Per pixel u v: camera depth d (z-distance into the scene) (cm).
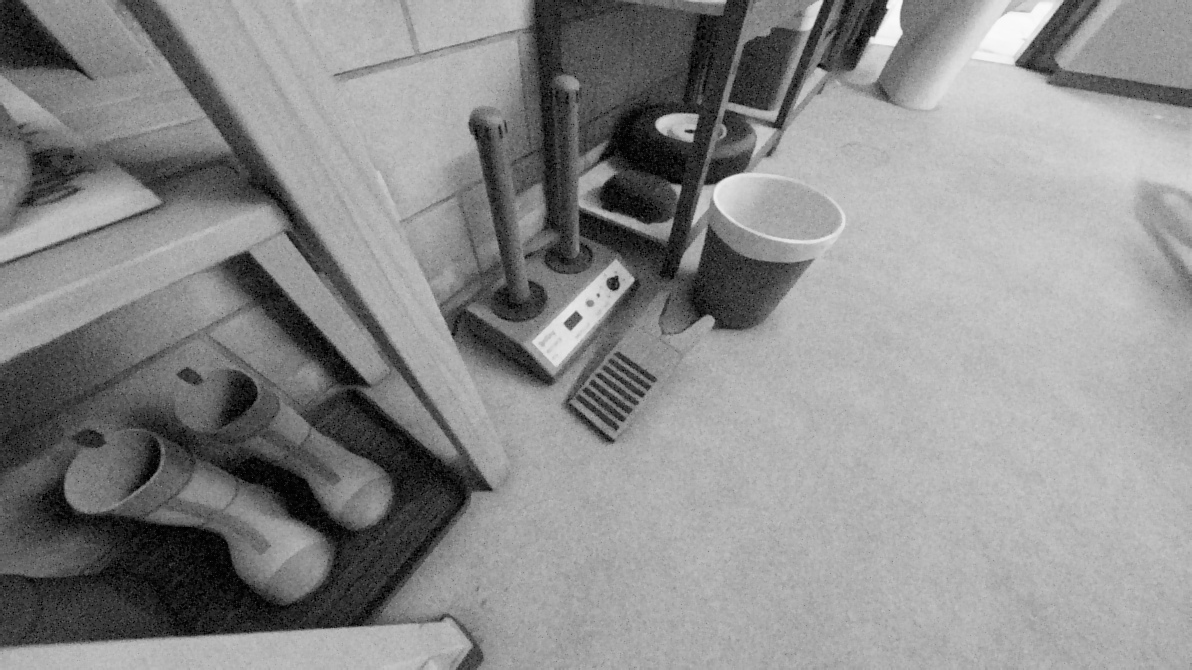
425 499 54.8
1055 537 54.2
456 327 77.5
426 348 28.5
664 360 67.1
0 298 12.6
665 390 68.8
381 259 21.7
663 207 85.8
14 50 28.5
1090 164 139.8
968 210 114.9
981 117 170.1
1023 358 76.4
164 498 36.3
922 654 45.1
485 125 44.0
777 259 60.9
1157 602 49.3
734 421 65.0
